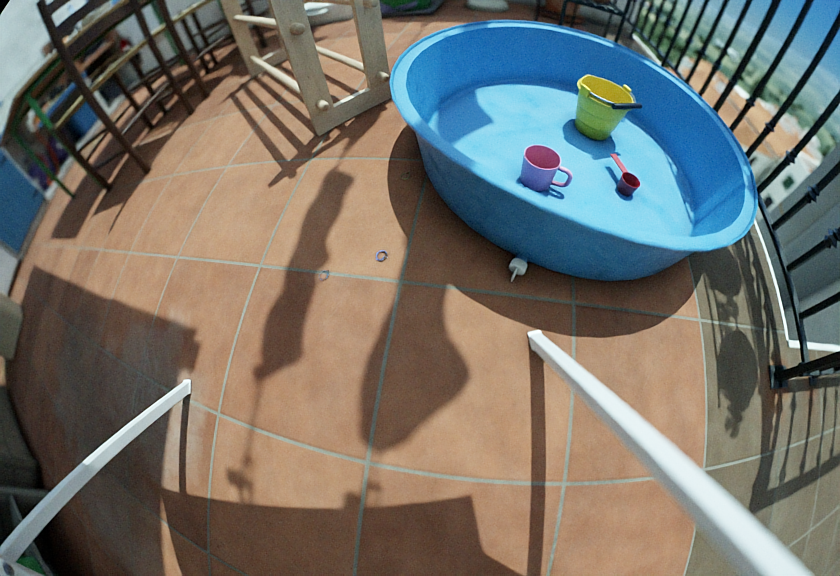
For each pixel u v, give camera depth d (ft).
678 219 1.873
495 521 1.189
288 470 1.254
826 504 0.809
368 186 1.940
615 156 1.938
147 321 1.537
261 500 1.172
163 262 1.734
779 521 0.923
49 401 1.087
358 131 2.192
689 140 1.913
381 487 1.251
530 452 1.323
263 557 1.029
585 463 1.290
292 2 1.123
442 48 1.860
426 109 2.062
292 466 1.265
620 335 1.548
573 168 2.014
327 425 1.360
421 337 1.545
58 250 1.911
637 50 3.423
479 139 2.111
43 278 1.718
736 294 1.655
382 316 1.586
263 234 1.801
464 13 3.613
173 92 2.265
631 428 0.690
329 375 1.459
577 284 1.667
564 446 1.329
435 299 1.625
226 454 1.252
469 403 1.419
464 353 1.515
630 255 1.285
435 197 1.896
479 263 1.711
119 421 1.215
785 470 1.092
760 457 1.179
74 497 0.776
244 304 1.604
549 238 1.366
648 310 1.606
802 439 1.158
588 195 1.913
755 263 1.773
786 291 3.532
